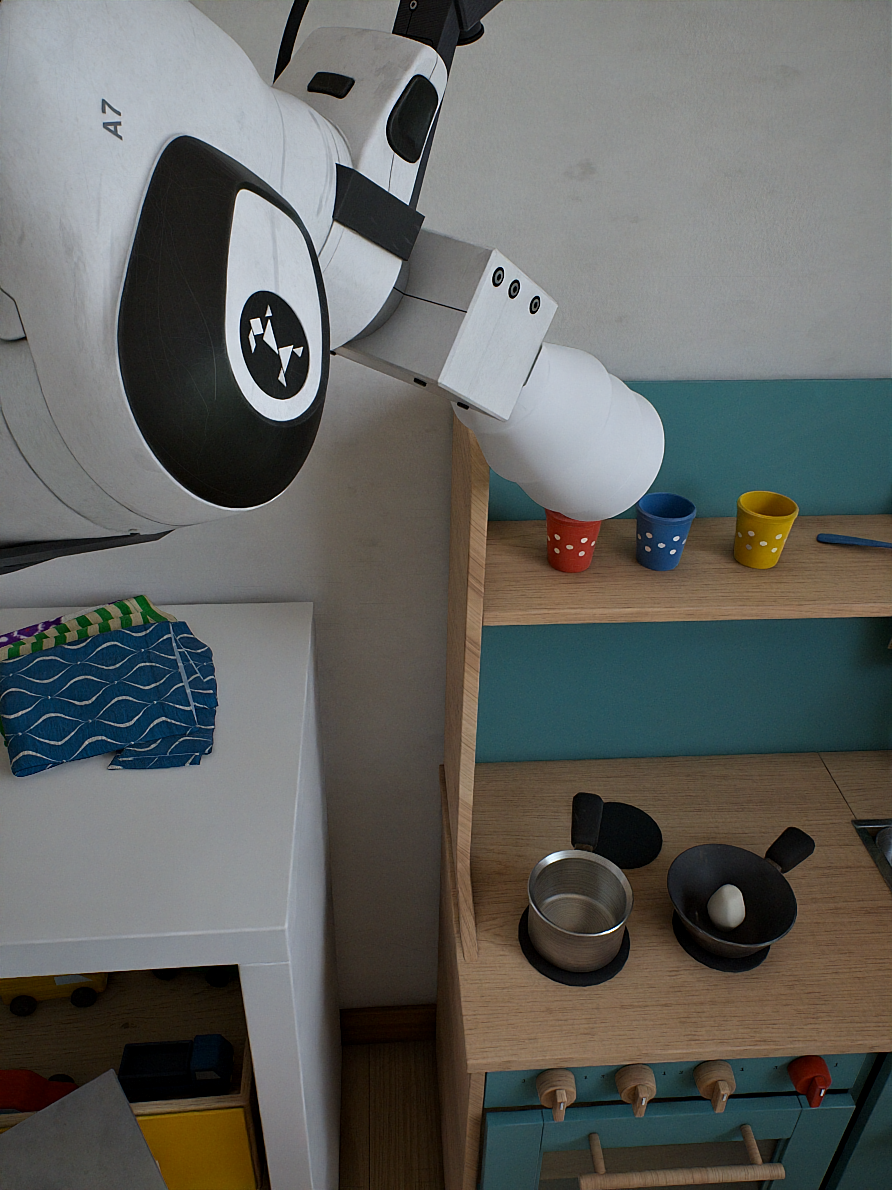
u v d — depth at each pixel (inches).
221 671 33.78
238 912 25.31
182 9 11.68
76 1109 25.89
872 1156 36.48
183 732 30.50
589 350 33.50
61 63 10.24
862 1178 37.38
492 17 27.82
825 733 43.24
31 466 11.50
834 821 40.26
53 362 10.73
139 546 36.46
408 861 47.34
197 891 25.84
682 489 35.73
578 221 31.09
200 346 10.63
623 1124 34.02
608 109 29.36
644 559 33.09
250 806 28.45
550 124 29.46
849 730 43.24
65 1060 37.27
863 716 42.83
